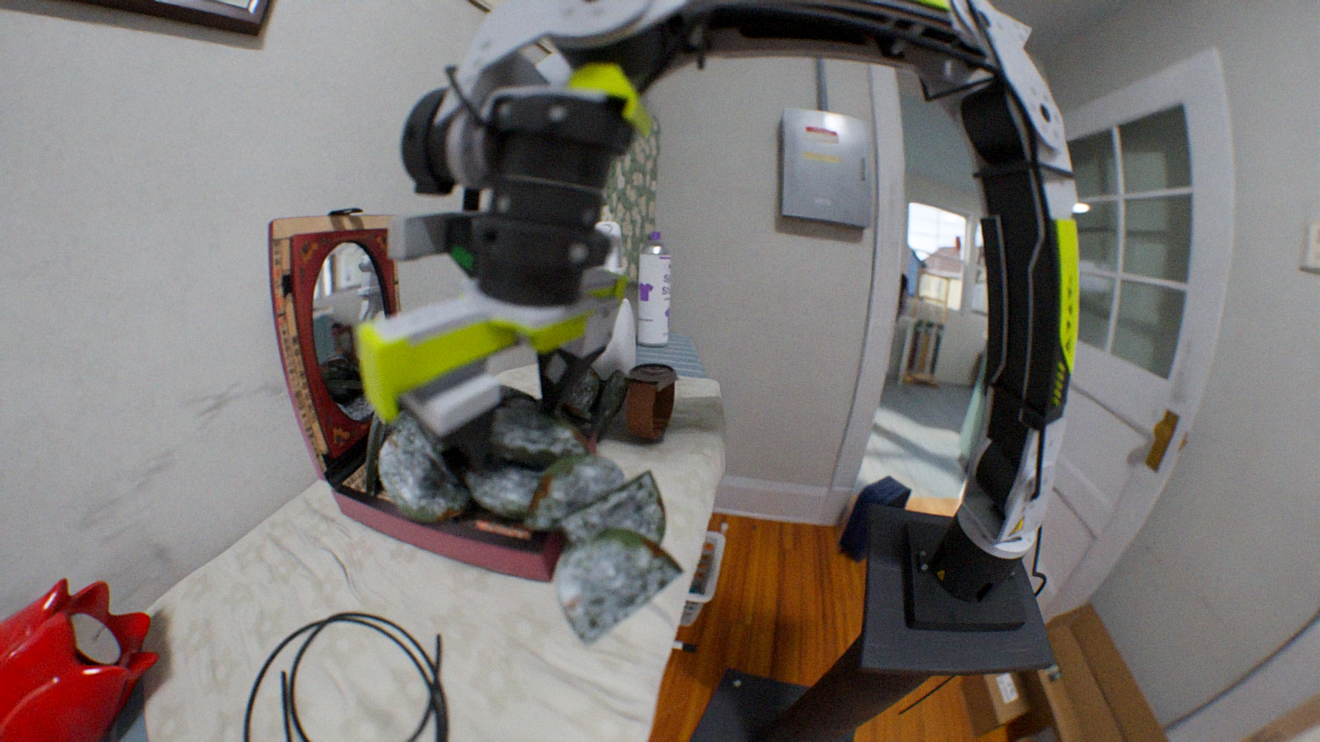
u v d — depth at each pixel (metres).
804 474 1.378
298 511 0.156
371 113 0.207
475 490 0.177
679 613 0.192
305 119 0.124
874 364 1.148
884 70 0.741
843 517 1.440
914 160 2.436
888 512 0.343
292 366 0.133
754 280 1.183
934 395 3.001
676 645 0.850
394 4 0.129
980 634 0.155
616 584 0.161
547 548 0.173
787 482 1.409
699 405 0.439
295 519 0.147
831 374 1.220
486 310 0.133
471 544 0.165
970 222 2.777
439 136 0.106
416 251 0.144
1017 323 0.144
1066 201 0.085
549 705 0.101
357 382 0.206
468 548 0.166
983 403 1.575
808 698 0.360
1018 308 0.140
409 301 0.375
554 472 0.181
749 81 0.919
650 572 0.173
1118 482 0.361
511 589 0.170
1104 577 0.299
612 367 0.384
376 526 0.170
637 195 0.948
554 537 0.187
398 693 0.077
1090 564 0.374
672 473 0.301
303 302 0.133
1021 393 0.149
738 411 1.358
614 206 0.812
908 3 0.061
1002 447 0.174
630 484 0.211
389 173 0.278
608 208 0.801
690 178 1.110
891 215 0.959
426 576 0.159
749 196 1.086
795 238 1.098
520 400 0.254
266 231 0.135
